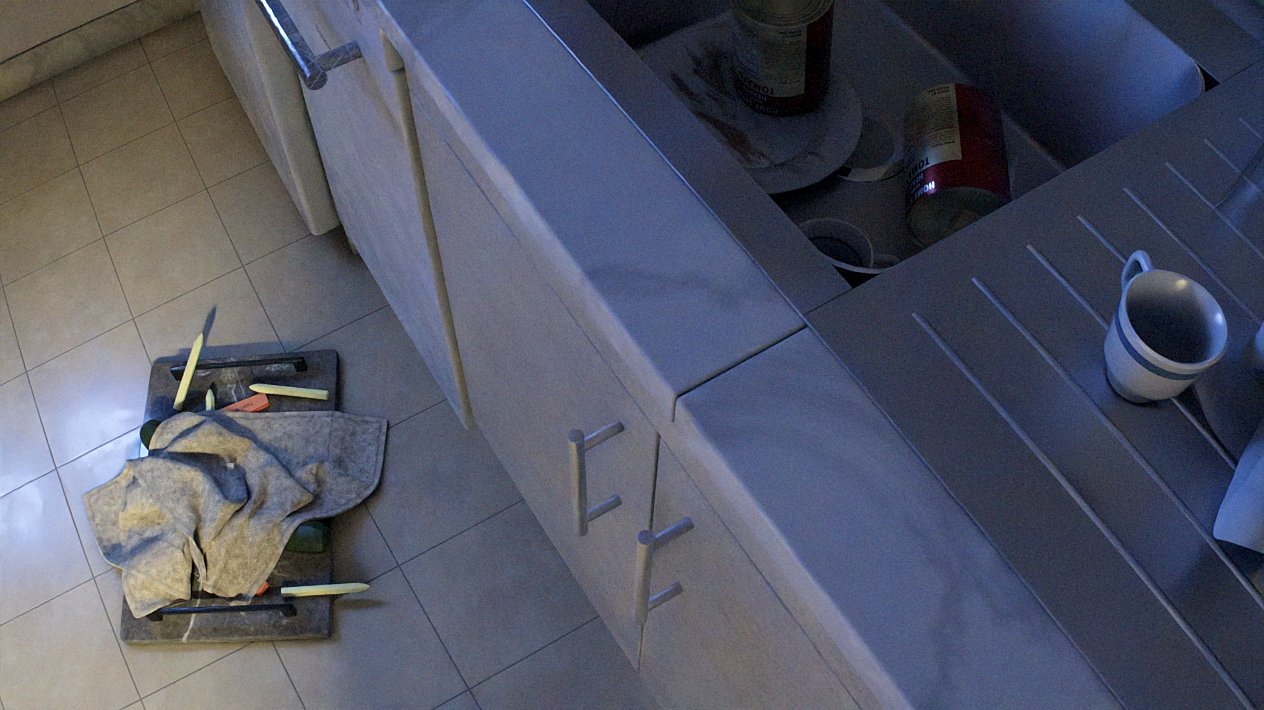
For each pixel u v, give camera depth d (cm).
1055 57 83.9
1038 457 53.3
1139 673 46.7
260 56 137.8
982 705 46.2
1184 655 47.1
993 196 76.6
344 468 150.3
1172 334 55.1
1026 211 62.7
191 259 171.7
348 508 145.6
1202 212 63.3
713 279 59.3
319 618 136.9
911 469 53.0
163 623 135.0
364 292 168.8
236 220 176.6
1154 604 48.7
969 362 56.4
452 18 71.2
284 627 135.9
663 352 56.5
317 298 167.9
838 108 89.3
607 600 116.3
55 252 171.9
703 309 58.2
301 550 138.8
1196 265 60.8
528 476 123.4
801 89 86.6
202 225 175.8
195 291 168.0
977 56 91.6
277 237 174.7
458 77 67.9
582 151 64.5
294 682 133.3
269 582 139.4
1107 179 64.5
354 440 153.1
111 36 198.9
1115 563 49.9
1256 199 64.2
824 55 84.8
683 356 56.4
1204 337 52.8
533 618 139.9
